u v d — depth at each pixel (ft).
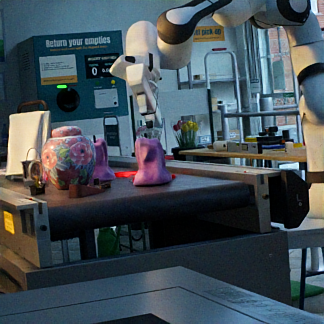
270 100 17.482
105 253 19.088
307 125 8.313
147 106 7.072
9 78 31.139
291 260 17.151
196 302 2.556
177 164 7.900
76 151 6.806
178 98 18.768
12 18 31.077
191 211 6.166
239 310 2.409
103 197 6.118
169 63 7.360
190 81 32.621
